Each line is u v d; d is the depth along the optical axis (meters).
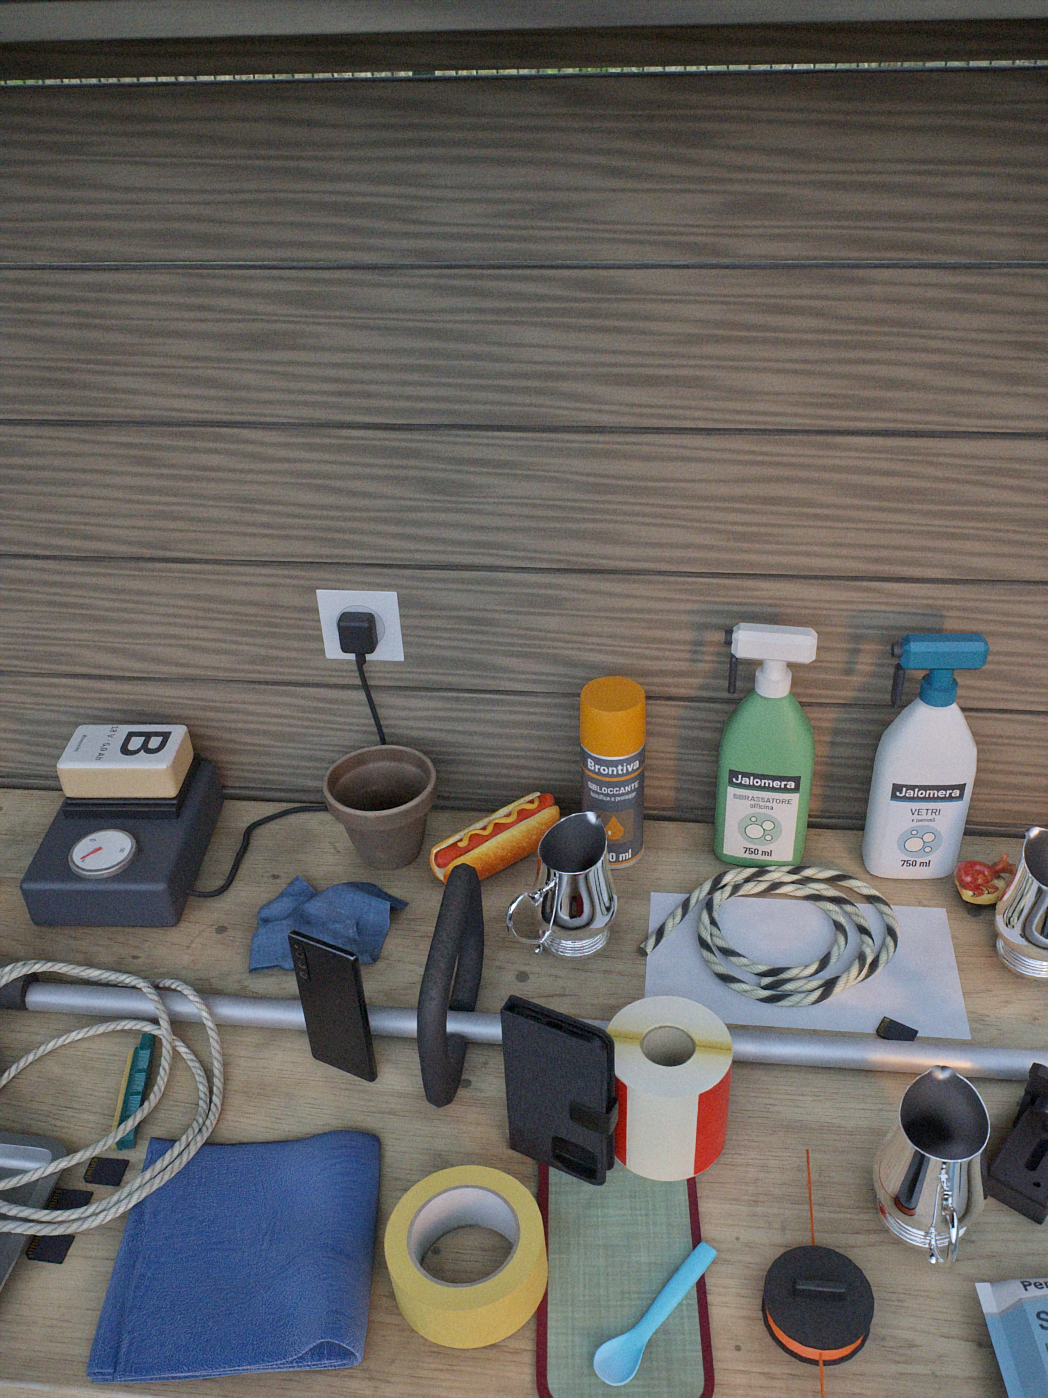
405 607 1.289
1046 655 1.234
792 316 1.075
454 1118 1.082
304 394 1.169
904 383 1.097
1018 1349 0.878
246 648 1.342
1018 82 0.955
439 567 1.266
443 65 0.995
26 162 1.076
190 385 1.177
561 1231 0.989
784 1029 1.146
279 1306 0.933
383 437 1.184
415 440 1.182
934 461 1.134
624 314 1.091
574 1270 0.963
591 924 1.190
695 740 1.342
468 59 0.990
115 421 1.221
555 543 1.227
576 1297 0.946
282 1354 0.904
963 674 1.257
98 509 1.265
